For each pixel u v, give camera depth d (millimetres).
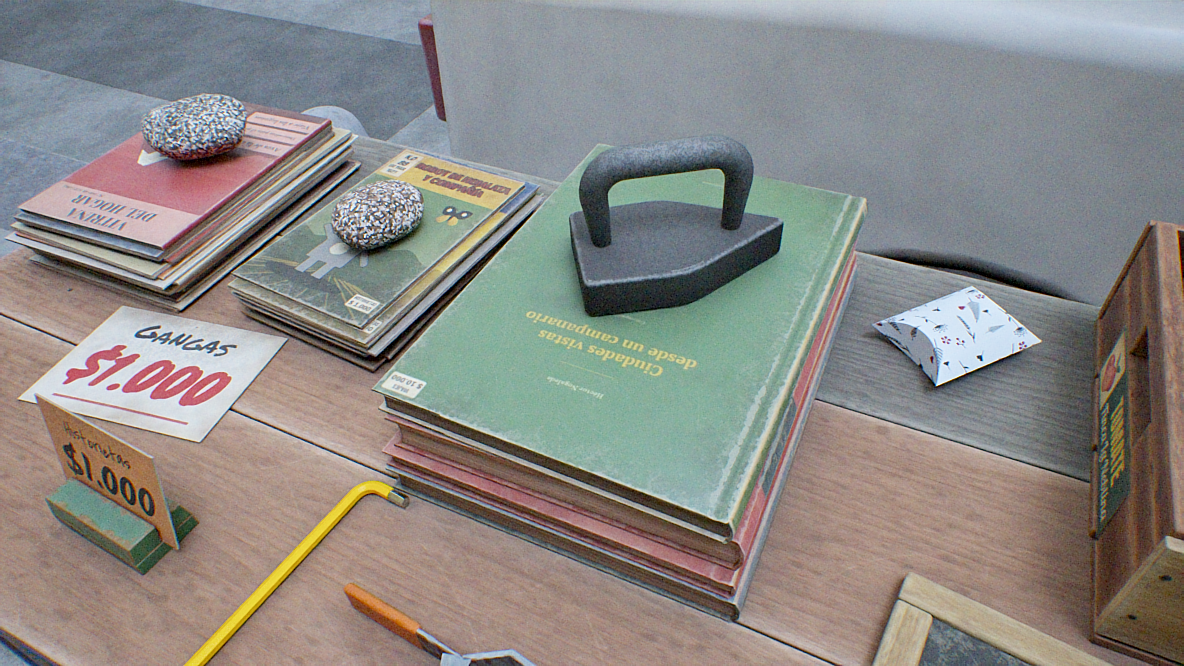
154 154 834
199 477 601
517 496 523
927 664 463
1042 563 516
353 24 3240
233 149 835
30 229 773
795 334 545
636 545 491
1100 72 780
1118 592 456
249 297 699
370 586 527
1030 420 603
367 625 507
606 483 474
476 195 786
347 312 663
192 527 566
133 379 680
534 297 587
